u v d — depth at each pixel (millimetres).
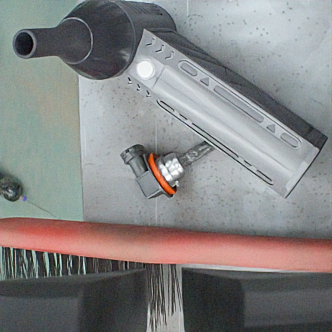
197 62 297
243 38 332
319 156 329
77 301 89
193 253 338
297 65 322
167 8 347
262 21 325
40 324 90
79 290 92
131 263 371
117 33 280
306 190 336
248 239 331
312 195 336
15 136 1526
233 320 101
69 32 260
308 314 90
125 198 389
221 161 355
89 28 269
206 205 366
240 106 287
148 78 297
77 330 90
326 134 324
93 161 393
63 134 1459
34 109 1480
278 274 105
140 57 296
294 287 90
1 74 1502
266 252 321
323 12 309
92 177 396
